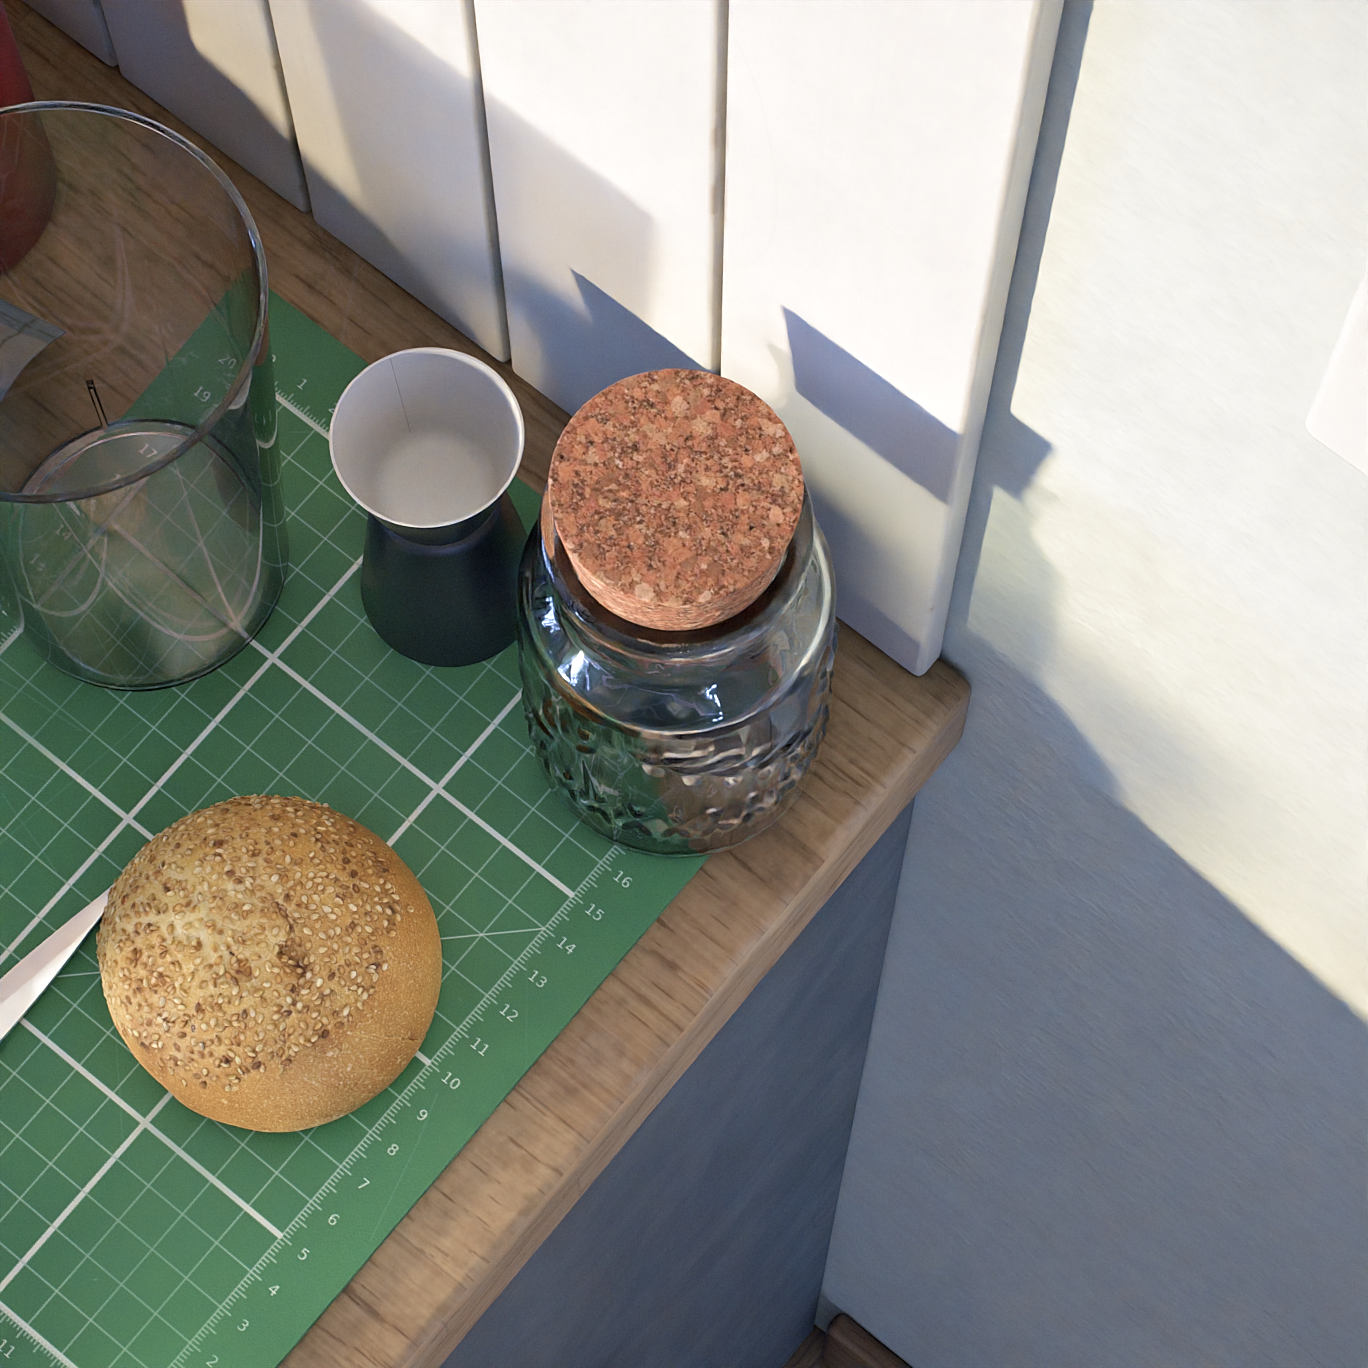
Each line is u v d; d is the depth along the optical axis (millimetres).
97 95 915
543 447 884
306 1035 804
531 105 746
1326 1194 1003
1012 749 890
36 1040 835
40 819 852
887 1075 1241
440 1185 826
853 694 864
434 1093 831
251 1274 818
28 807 853
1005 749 893
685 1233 1136
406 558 819
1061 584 784
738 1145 1109
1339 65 546
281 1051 803
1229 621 738
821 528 826
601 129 730
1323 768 765
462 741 858
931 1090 1215
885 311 705
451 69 760
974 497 779
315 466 880
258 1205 823
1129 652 788
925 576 805
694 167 714
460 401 809
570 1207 857
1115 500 729
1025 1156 1199
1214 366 653
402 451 819
